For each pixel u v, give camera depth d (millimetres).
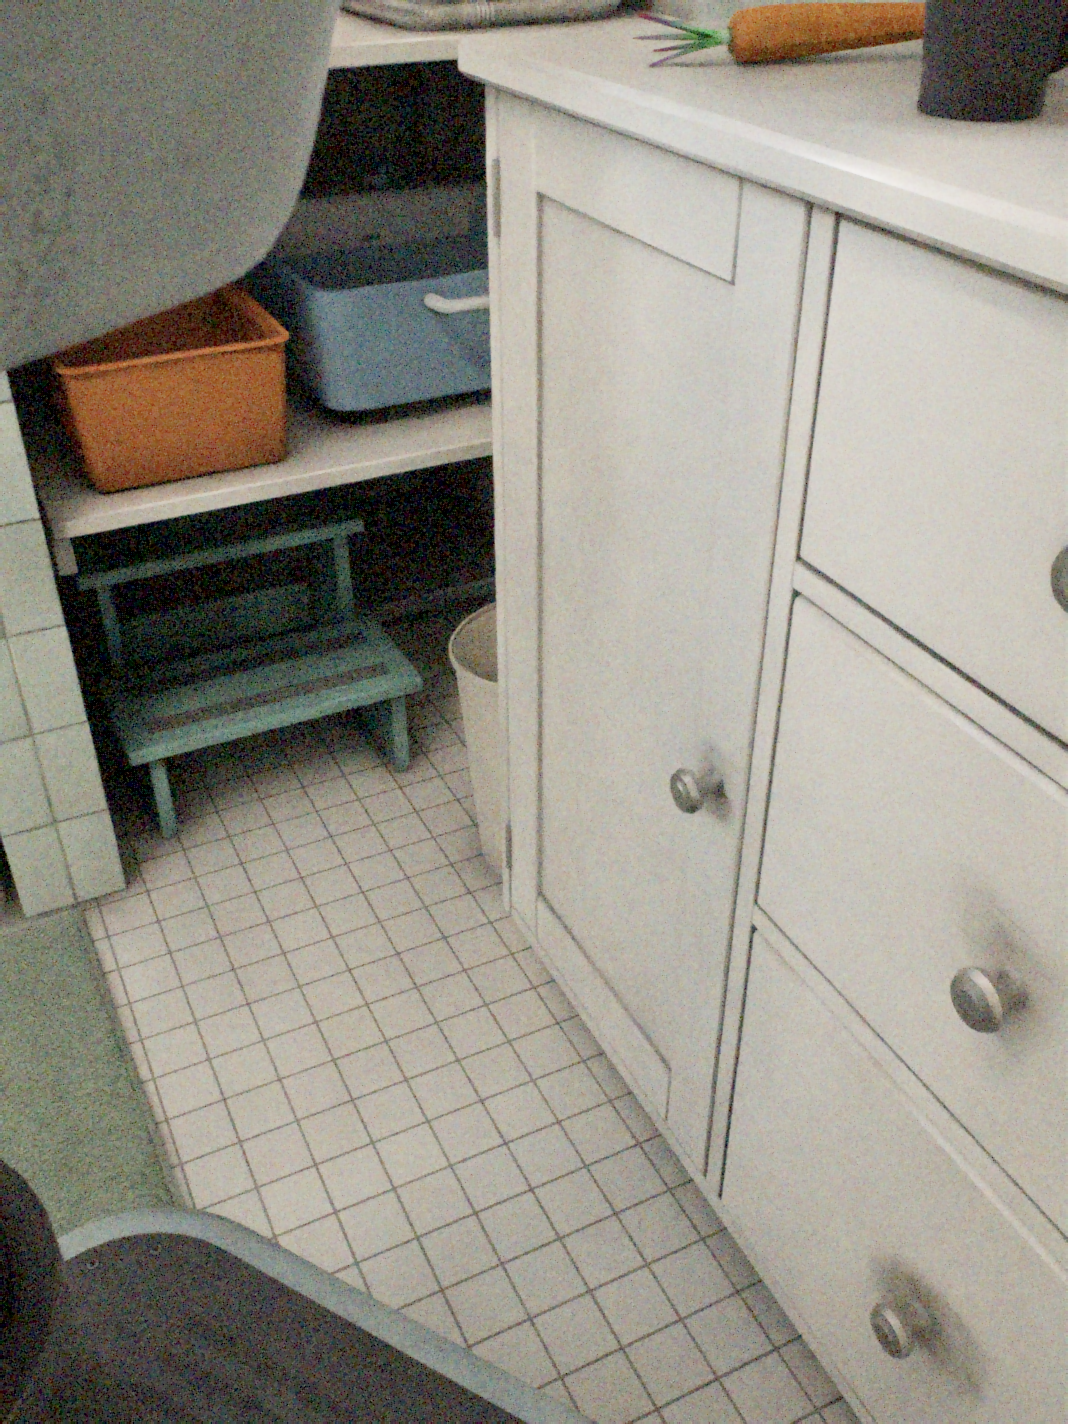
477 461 2037
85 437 1235
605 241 799
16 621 1224
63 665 1268
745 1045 886
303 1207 1104
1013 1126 644
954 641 594
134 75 137
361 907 1408
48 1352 356
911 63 769
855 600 659
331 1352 748
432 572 1972
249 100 156
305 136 173
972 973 605
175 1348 750
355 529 1591
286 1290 779
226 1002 1296
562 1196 1112
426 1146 1155
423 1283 1047
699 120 649
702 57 791
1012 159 554
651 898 981
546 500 972
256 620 1755
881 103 663
